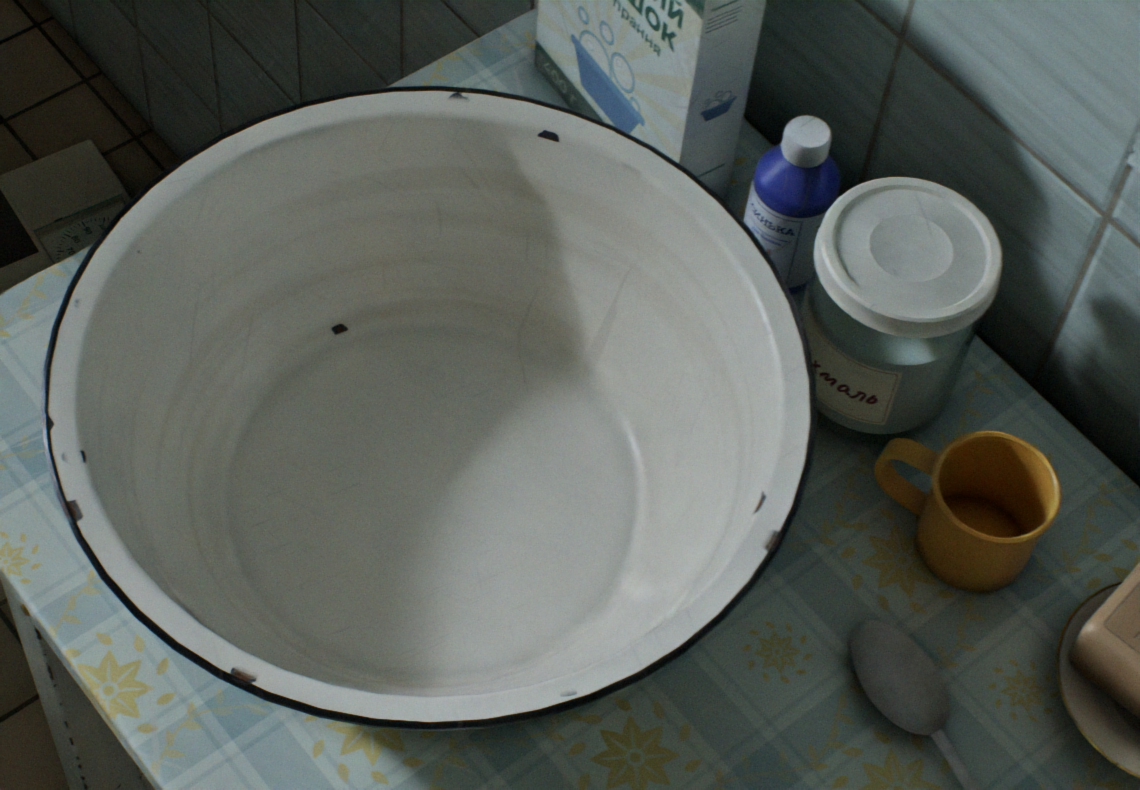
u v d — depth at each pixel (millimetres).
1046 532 1077
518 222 1101
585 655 984
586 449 1082
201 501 1037
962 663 1031
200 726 983
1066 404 1149
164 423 1031
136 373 1019
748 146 1211
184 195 1027
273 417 1080
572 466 1076
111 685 991
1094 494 1093
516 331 1119
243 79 1911
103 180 2093
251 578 1026
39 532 1035
